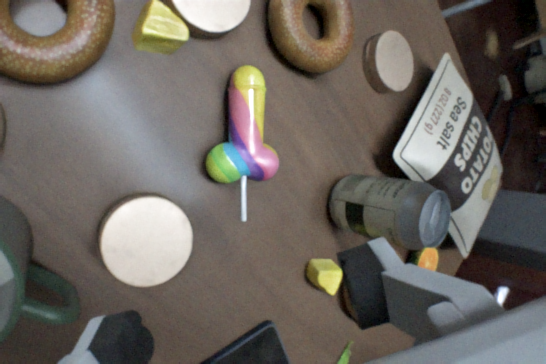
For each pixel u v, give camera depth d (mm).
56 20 231
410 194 301
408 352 51
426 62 472
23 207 232
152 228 265
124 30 259
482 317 59
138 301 285
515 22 2264
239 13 288
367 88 409
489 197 481
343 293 413
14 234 175
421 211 288
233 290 335
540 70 2125
